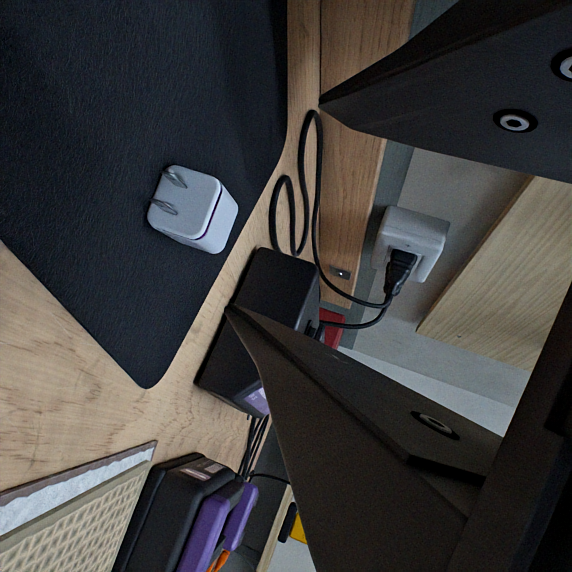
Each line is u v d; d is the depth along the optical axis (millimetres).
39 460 207
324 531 60
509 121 90
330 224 706
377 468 57
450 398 1395
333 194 625
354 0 358
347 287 922
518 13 67
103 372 236
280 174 424
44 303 176
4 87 127
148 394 300
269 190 408
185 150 235
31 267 159
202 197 215
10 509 192
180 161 234
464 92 87
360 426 62
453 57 79
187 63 210
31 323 173
